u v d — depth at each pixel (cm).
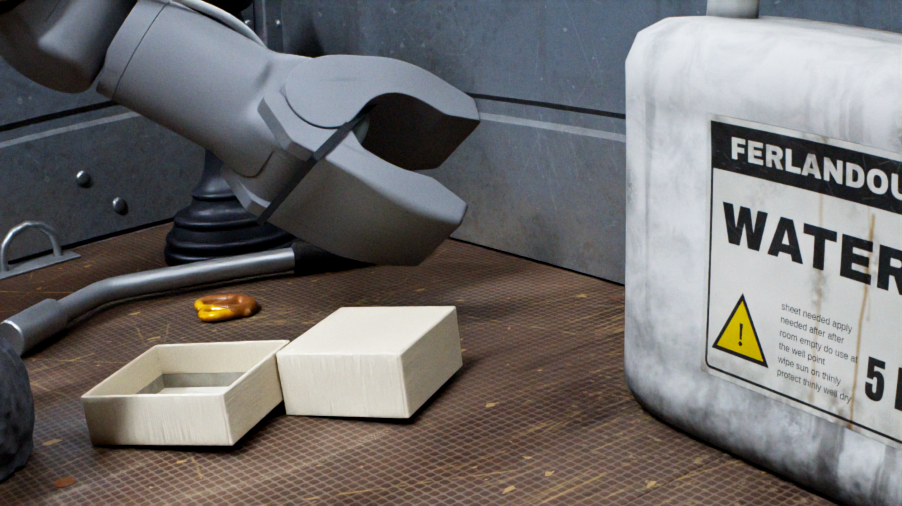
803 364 47.1
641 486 50.7
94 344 70.3
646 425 56.3
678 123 48.3
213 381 61.4
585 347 66.0
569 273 78.8
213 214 82.4
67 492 52.2
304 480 52.3
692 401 52.9
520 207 80.8
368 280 78.9
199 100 58.9
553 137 76.1
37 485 53.0
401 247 65.2
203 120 59.7
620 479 51.3
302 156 59.3
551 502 49.7
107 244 92.5
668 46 47.6
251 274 79.3
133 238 93.6
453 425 57.0
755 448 50.6
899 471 44.5
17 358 53.8
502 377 62.3
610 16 68.6
